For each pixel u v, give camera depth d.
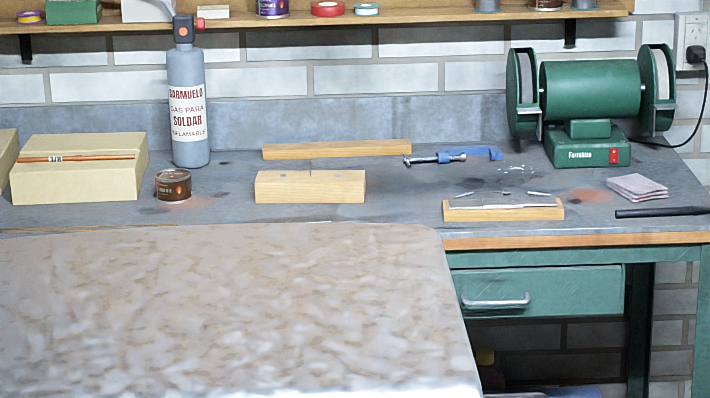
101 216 2.431
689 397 3.042
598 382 3.024
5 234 2.358
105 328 1.772
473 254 2.348
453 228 2.334
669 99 2.557
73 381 1.633
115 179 2.489
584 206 2.421
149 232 2.097
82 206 2.483
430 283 1.885
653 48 2.659
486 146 2.718
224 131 2.778
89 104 2.764
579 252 2.352
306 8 2.705
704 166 2.857
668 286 2.949
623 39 2.760
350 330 1.749
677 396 3.041
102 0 2.690
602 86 2.576
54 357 1.696
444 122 2.783
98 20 2.641
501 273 2.351
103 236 2.085
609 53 2.769
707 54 2.729
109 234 2.093
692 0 2.736
